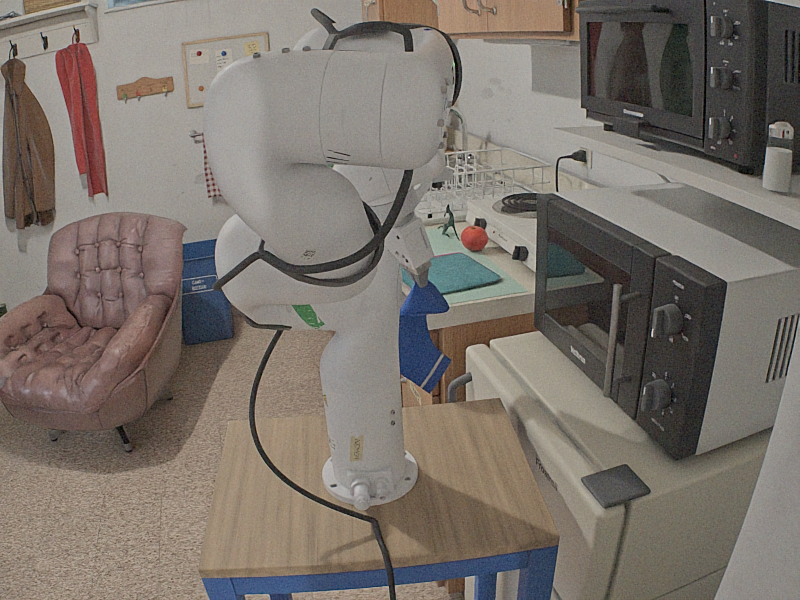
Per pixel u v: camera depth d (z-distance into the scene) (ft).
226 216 10.745
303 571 2.223
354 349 2.297
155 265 8.031
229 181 1.434
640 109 2.973
